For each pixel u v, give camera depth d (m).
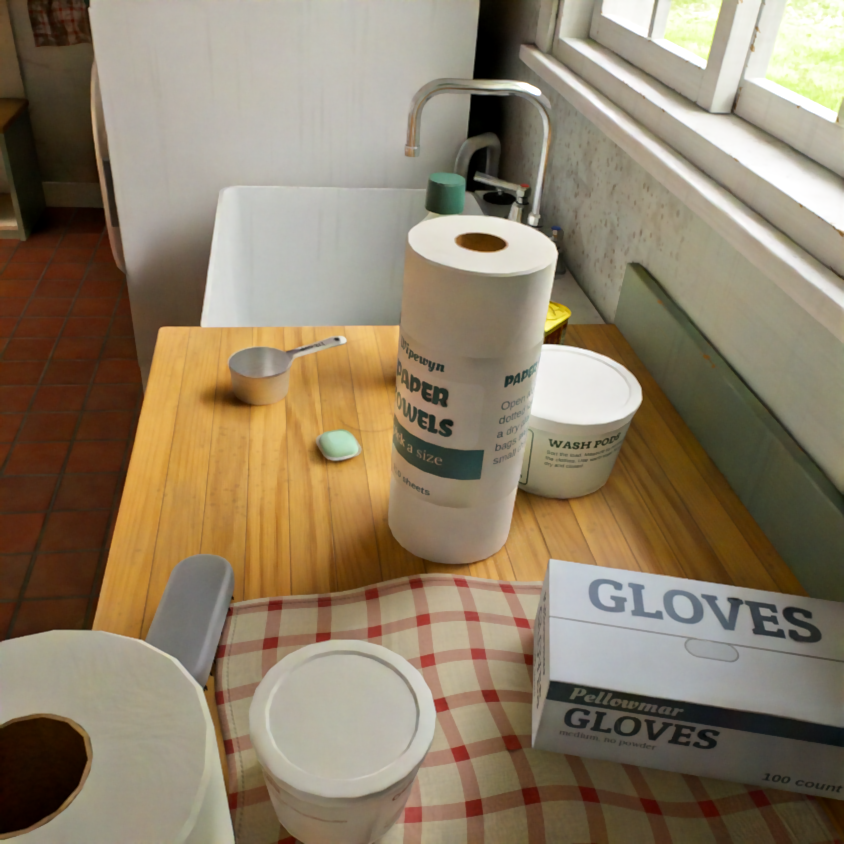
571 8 1.400
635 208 1.135
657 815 0.563
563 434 0.781
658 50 1.168
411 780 0.512
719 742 0.565
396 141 1.663
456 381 0.639
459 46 1.580
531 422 0.786
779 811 0.572
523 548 0.773
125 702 0.277
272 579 0.719
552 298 1.289
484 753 0.593
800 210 0.778
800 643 0.597
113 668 0.288
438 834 0.542
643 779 0.585
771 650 0.590
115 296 3.112
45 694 0.279
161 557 0.732
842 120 0.848
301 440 0.889
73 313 2.983
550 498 0.836
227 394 0.952
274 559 0.739
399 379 0.684
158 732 0.268
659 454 0.911
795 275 0.729
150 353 1.849
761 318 0.845
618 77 1.185
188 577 0.663
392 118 1.637
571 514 0.817
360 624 0.682
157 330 1.820
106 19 1.473
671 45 1.167
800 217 0.778
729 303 0.904
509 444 0.688
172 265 1.742
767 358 0.836
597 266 1.276
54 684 0.282
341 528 0.779
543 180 1.368
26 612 1.848
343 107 1.612
